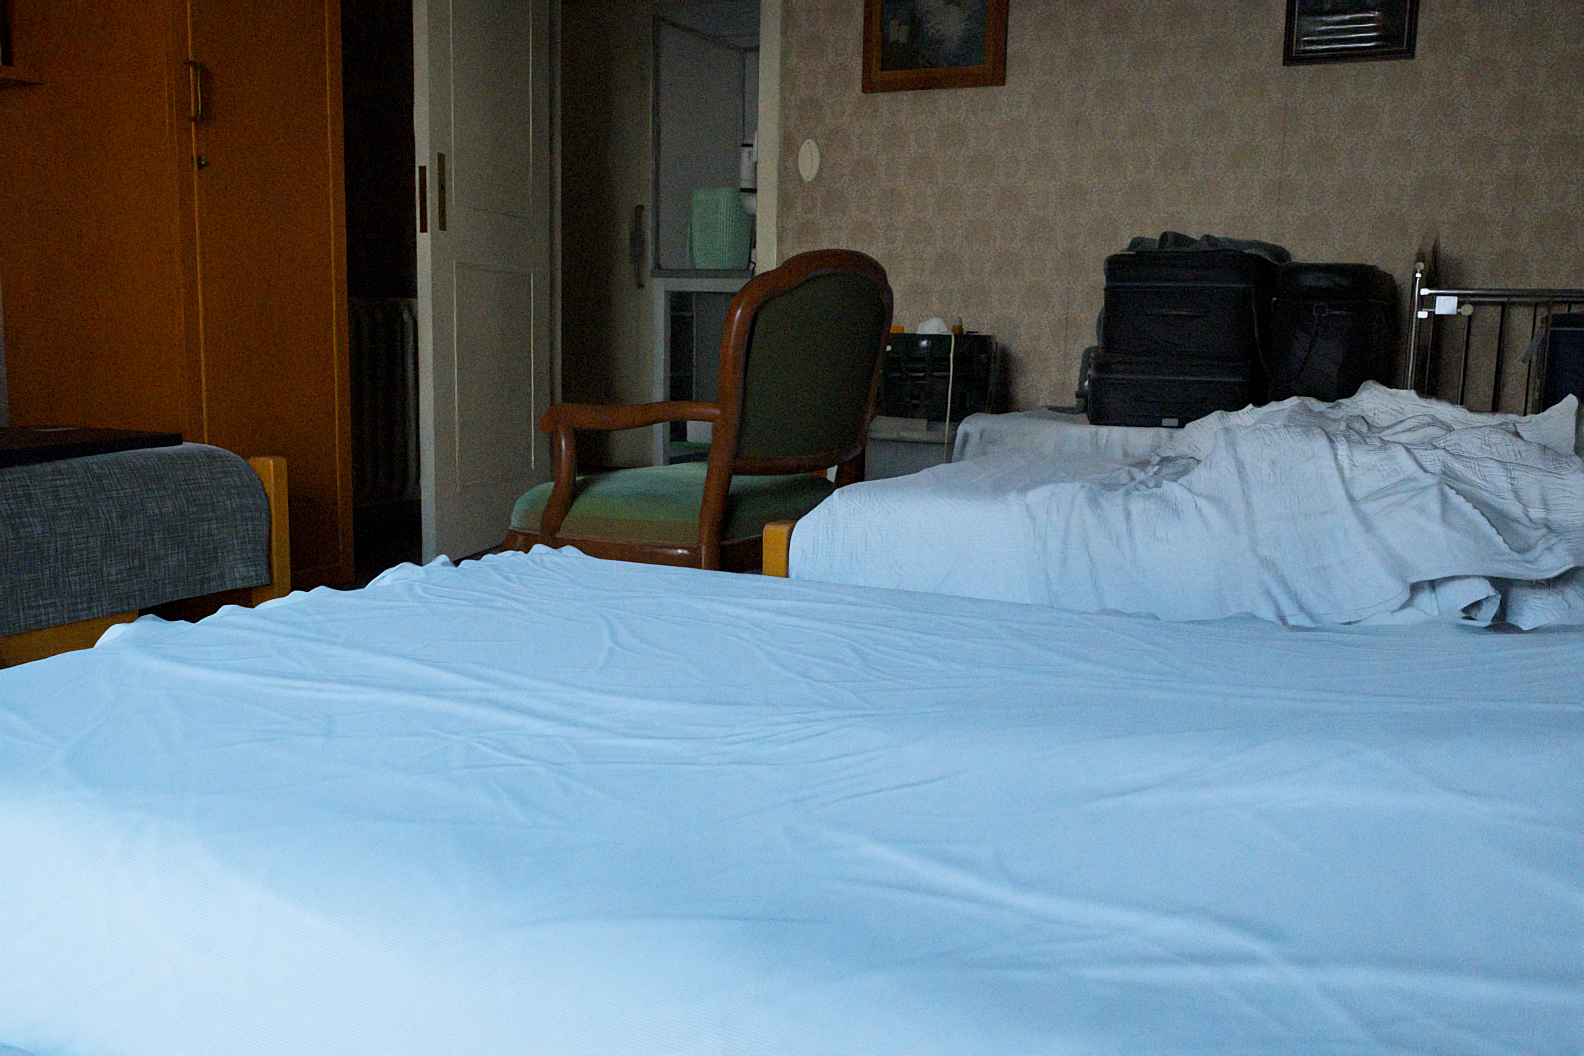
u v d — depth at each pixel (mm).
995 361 3562
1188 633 1100
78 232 3018
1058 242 3783
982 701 850
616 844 642
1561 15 3193
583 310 6544
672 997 519
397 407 4151
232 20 2950
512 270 4238
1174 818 625
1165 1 3582
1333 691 830
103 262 2994
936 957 533
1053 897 574
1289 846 585
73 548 2398
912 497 2057
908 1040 485
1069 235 3767
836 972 521
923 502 2033
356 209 4112
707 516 2202
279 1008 572
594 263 6484
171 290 2910
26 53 3024
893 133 3959
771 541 2093
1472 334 3355
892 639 1058
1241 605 1716
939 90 3883
